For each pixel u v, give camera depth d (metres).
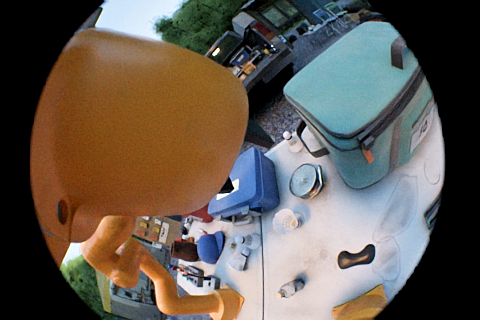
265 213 0.425
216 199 0.492
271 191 0.388
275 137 1.786
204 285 0.429
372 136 0.089
